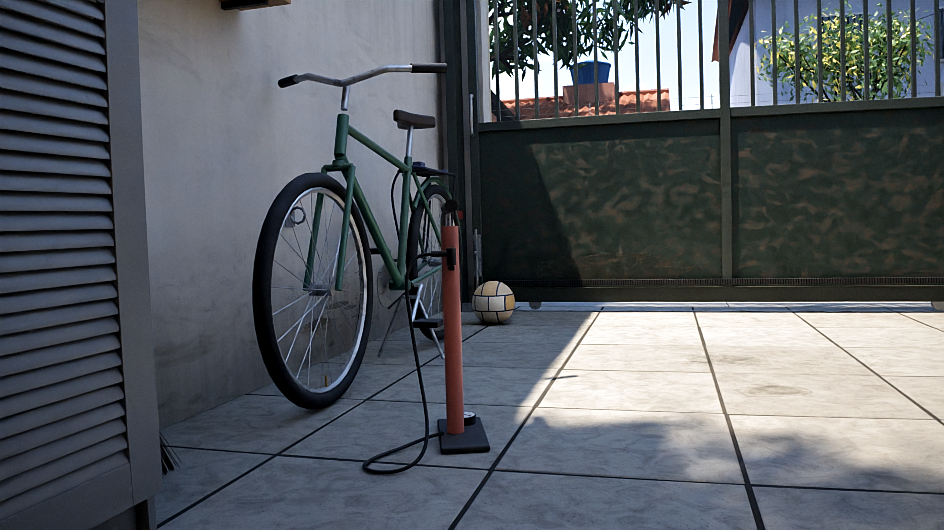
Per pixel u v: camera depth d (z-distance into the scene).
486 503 1.264
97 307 1.019
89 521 0.984
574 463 1.458
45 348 0.933
